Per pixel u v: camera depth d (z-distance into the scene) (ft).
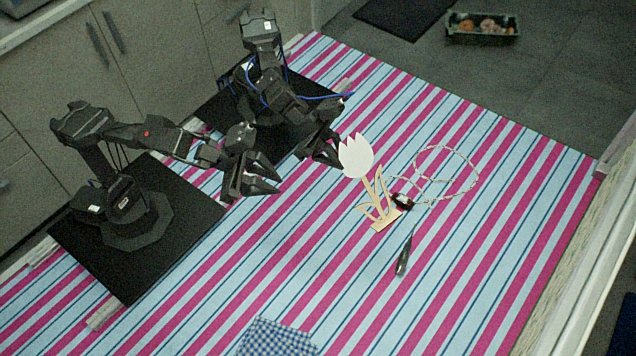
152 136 2.859
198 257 4.402
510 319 3.941
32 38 5.689
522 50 9.490
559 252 4.281
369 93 5.588
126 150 7.829
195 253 4.428
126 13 6.580
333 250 4.387
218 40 8.364
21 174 6.451
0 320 4.119
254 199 4.762
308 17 9.216
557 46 9.518
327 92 5.457
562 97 8.678
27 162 6.437
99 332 4.020
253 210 4.684
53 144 6.635
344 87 5.526
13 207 6.597
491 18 9.709
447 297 4.075
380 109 5.427
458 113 5.340
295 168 4.973
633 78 8.893
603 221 2.404
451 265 4.249
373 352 3.829
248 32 3.988
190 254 4.424
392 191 4.750
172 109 8.253
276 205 4.708
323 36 6.256
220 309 4.096
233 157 2.826
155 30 7.130
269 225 4.575
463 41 9.554
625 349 3.192
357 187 4.796
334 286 4.177
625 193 2.495
